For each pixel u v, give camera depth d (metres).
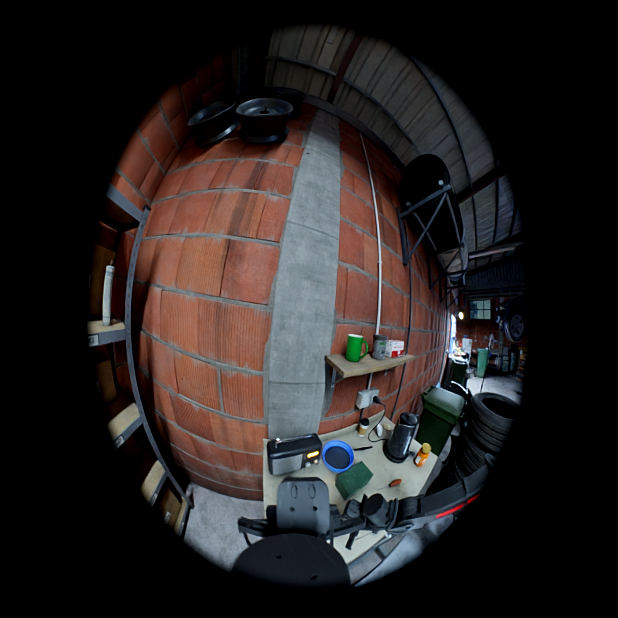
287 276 0.507
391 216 0.811
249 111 0.287
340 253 0.614
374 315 0.685
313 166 0.555
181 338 0.349
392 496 0.143
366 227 0.688
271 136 0.434
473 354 1.954
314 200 0.551
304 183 0.535
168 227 0.293
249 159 0.449
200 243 0.388
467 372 1.645
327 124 0.620
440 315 1.351
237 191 0.440
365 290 0.664
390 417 0.800
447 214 0.476
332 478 0.302
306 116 0.574
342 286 0.613
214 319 0.419
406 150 1.049
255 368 0.475
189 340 0.367
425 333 1.018
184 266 0.358
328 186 0.582
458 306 3.504
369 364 0.465
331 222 0.579
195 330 0.383
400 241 0.834
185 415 0.310
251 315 0.477
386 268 0.739
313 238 0.545
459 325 3.345
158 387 0.244
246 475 0.397
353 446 0.475
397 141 1.004
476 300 2.221
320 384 0.547
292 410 0.500
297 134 0.544
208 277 0.409
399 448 0.319
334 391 0.597
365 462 0.359
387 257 0.749
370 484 0.237
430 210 0.556
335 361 0.484
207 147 0.323
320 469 0.350
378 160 0.856
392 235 0.791
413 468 0.212
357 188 0.685
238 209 0.449
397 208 0.828
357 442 0.500
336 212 0.591
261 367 0.484
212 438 0.359
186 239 0.354
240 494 0.343
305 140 0.562
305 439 0.398
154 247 0.254
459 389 0.915
